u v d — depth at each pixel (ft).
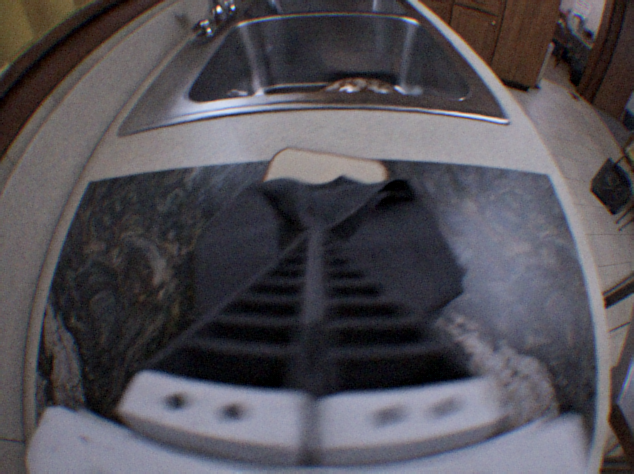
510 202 0.715
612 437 1.531
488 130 0.879
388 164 0.805
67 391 0.508
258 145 0.886
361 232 0.586
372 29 1.658
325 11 1.616
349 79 1.980
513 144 0.842
